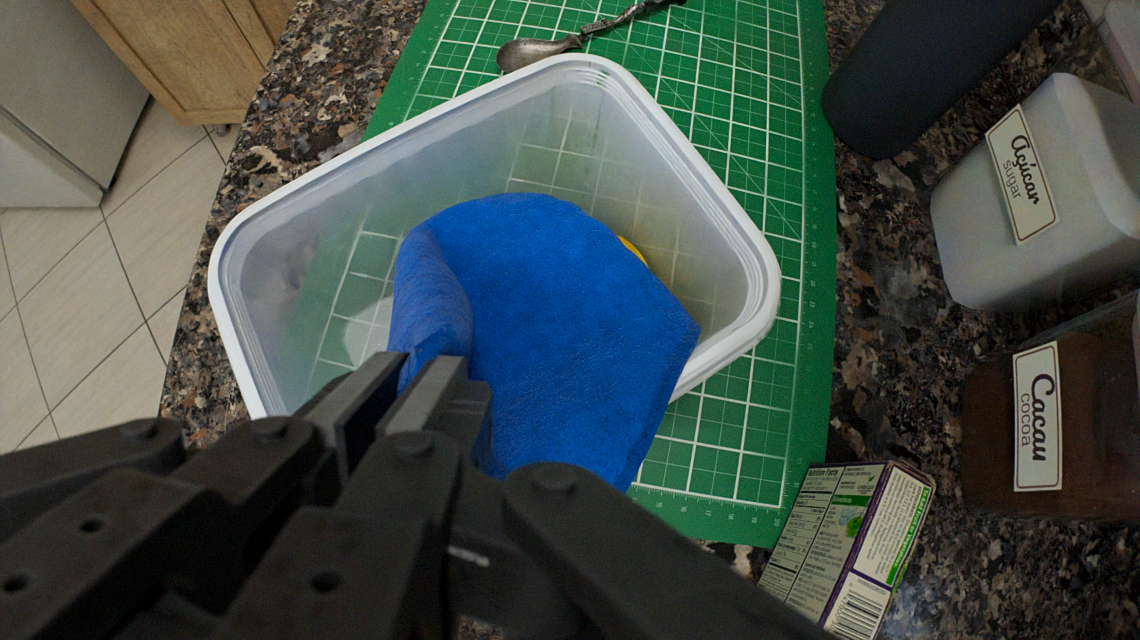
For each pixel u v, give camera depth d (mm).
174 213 1278
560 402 168
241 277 183
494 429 174
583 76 211
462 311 134
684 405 265
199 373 263
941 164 325
